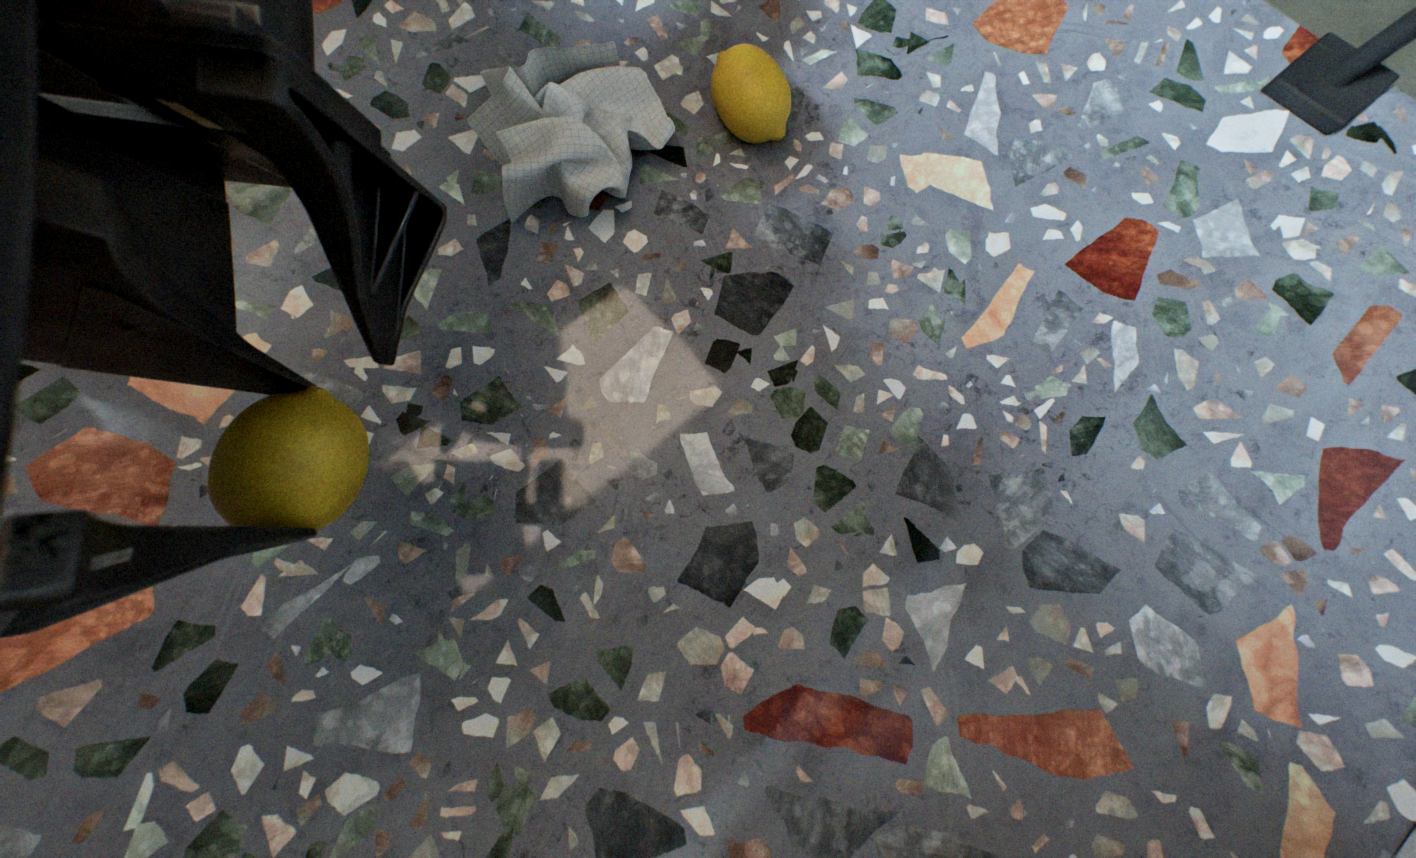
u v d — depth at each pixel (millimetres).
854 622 363
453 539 362
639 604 358
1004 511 386
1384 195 459
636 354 400
